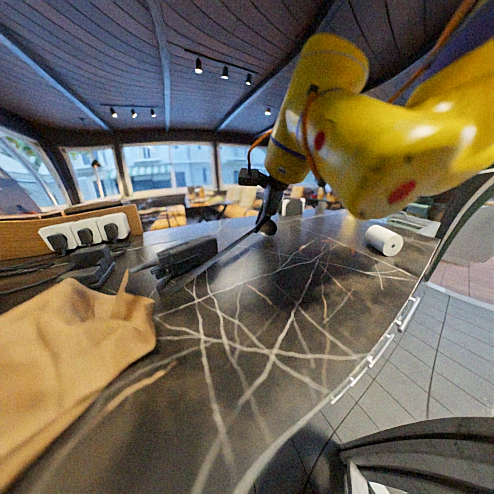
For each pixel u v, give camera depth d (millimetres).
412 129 74
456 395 633
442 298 1207
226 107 2691
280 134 215
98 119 2180
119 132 3056
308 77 144
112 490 70
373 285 234
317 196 3047
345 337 154
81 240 360
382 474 341
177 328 173
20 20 1219
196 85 1847
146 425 86
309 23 1062
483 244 1605
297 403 101
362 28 1120
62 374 89
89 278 219
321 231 504
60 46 1289
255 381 120
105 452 78
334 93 126
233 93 2167
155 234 510
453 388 652
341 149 114
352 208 126
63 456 80
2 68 1600
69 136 2627
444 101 118
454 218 708
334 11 956
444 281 1445
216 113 2950
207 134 4104
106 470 74
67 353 95
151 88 1755
